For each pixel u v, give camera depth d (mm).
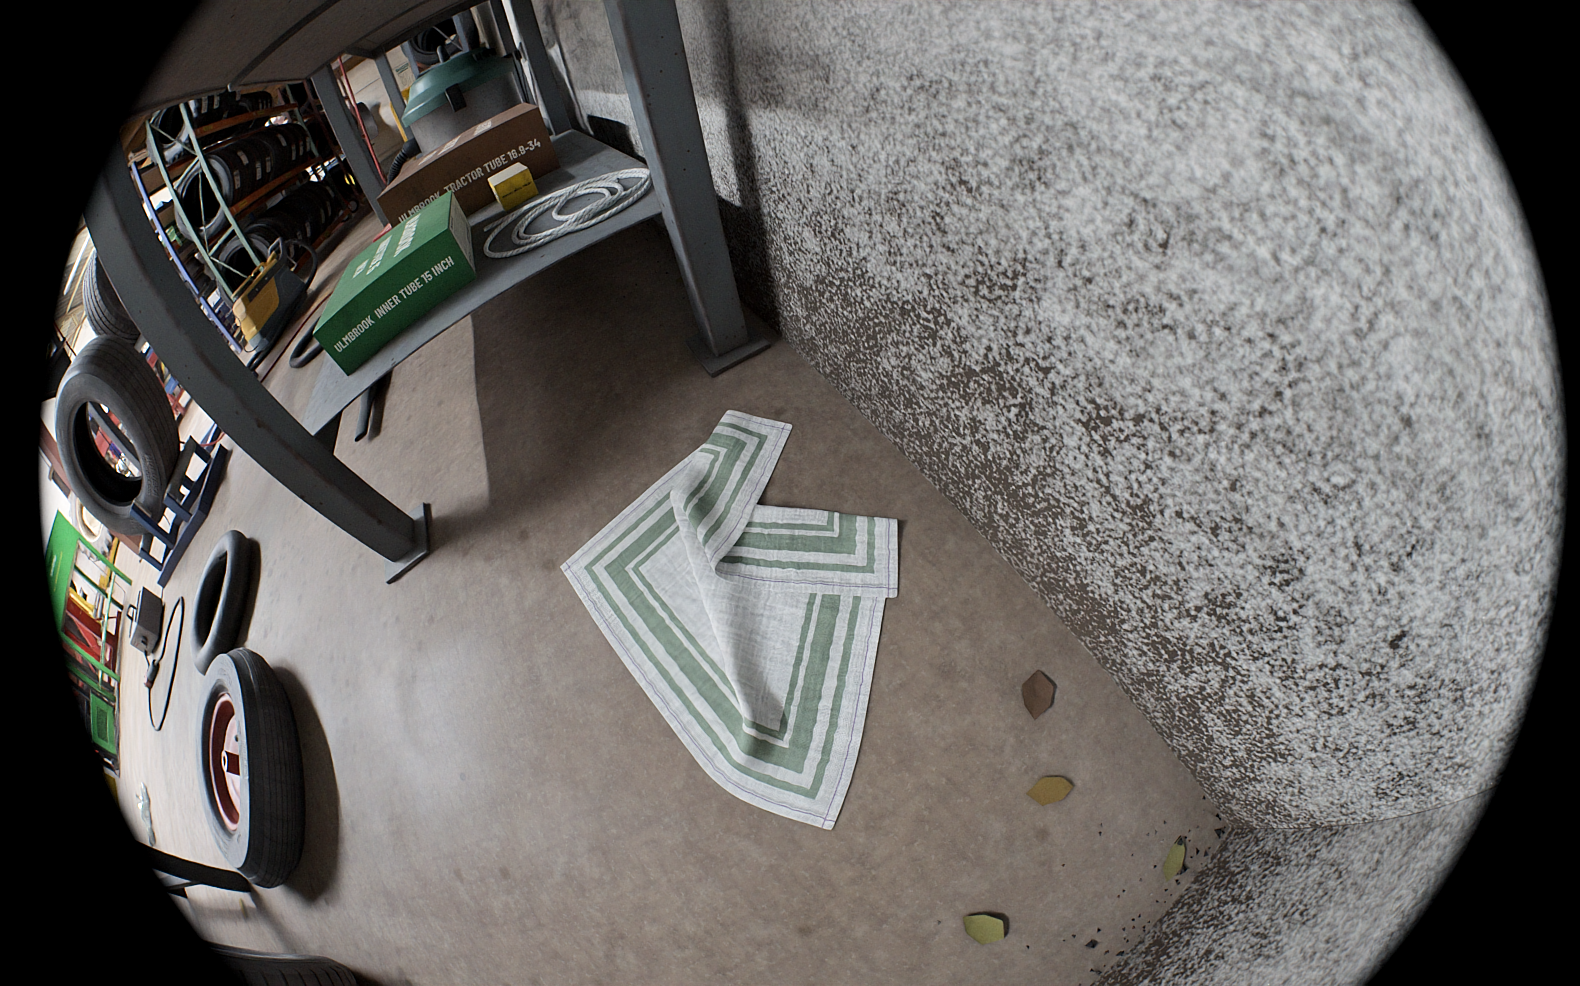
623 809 292
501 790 295
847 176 291
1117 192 143
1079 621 325
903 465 458
